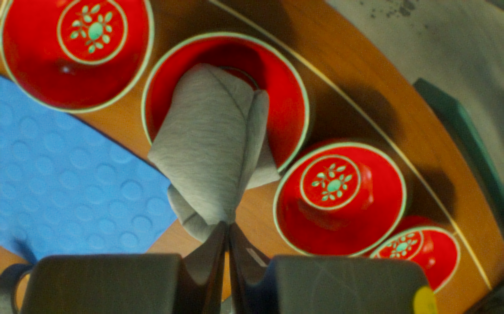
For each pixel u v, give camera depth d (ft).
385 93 0.536
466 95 2.139
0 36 0.419
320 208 0.781
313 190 0.744
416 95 0.512
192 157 0.462
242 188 0.449
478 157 0.705
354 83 0.542
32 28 0.470
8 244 1.101
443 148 0.585
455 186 0.652
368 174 0.669
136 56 0.528
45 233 1.032
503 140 2.271
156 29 0.525
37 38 0.497
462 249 0.804
